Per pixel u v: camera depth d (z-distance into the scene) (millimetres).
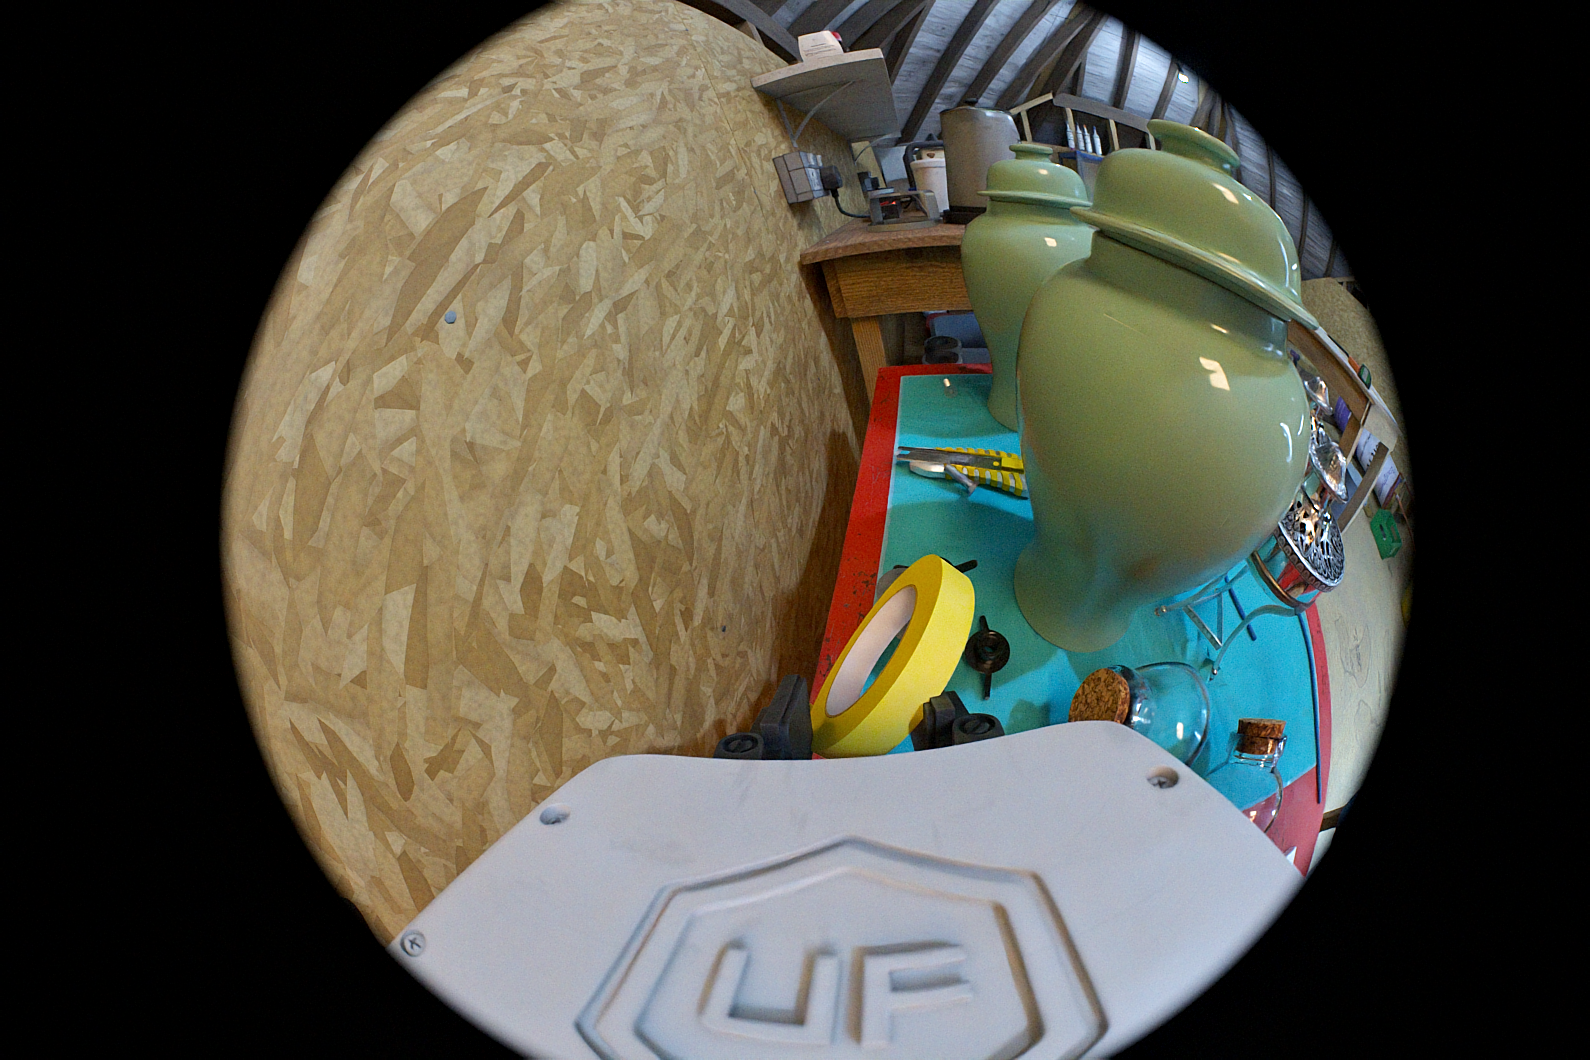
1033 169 141
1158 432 70
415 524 82
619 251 162
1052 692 202
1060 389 99
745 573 344
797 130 347
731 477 317
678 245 212
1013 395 329
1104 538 111
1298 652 98
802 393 468
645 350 205
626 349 189
